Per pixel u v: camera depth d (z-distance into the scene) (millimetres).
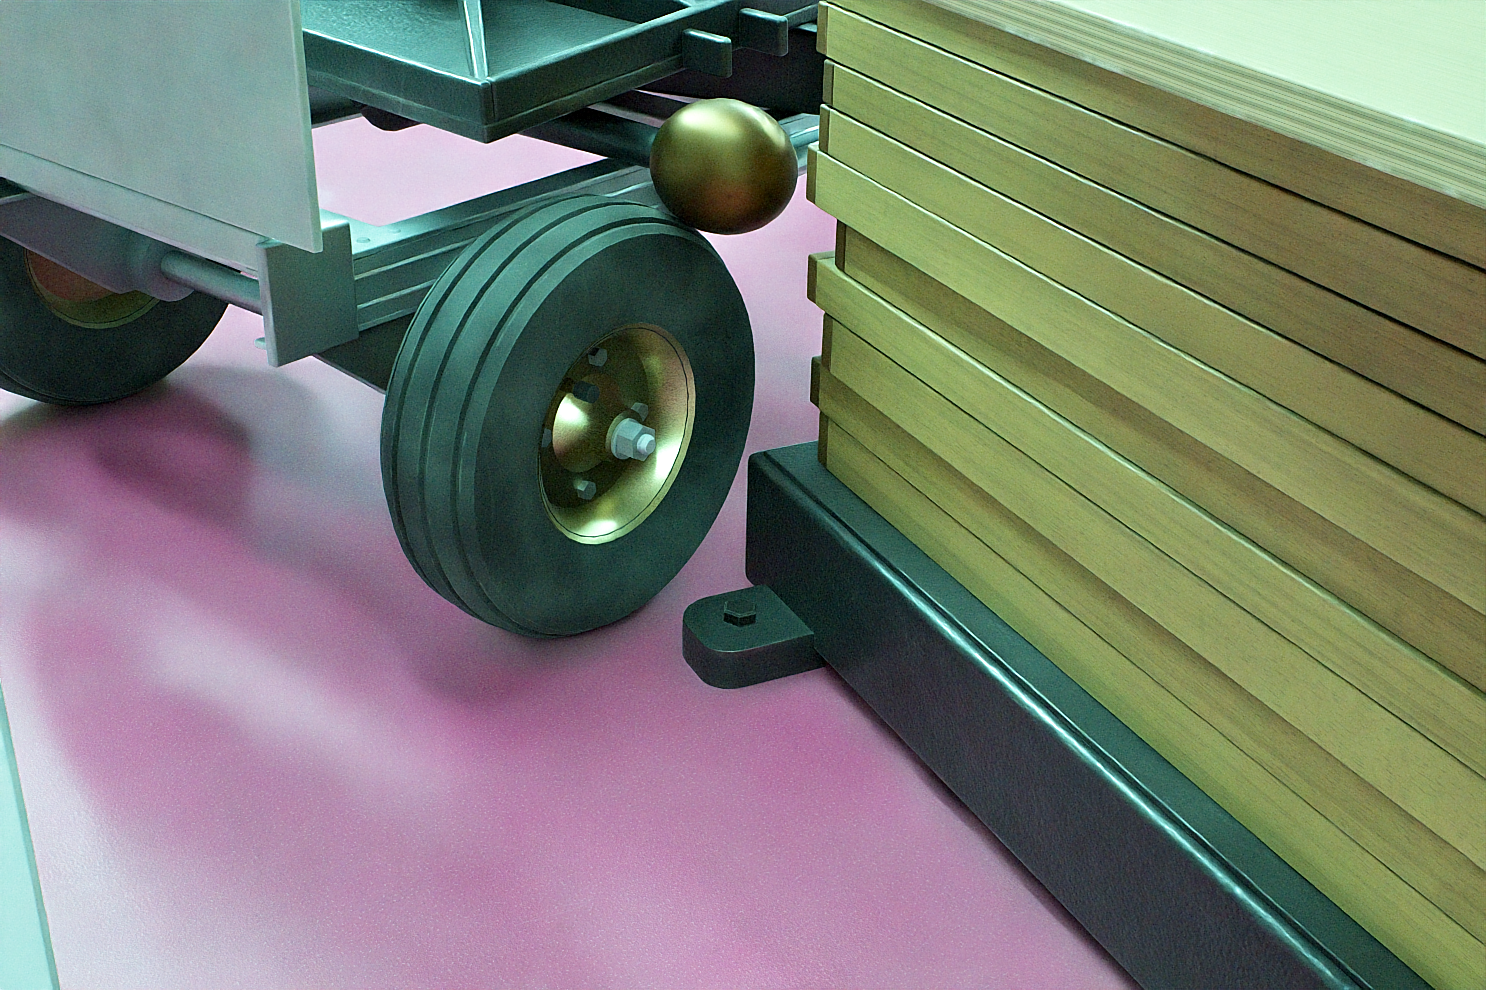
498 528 965
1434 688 636
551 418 1019
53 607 1102
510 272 946
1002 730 867
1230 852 741
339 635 1079
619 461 1034
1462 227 592
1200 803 771
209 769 956
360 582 1136
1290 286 666
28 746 972
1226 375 707
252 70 876
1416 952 676
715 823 923
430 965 825
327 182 1880
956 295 883
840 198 963
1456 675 630
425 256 1010
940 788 953
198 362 1447
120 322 1343
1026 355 836
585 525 1046
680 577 1150
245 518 1210
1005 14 463
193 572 1144
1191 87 404
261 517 1212
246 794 937
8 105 1032
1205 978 753
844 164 955
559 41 1085
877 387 970
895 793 948
